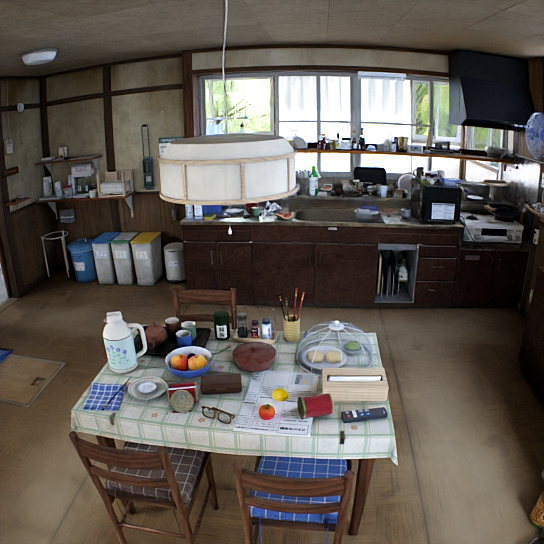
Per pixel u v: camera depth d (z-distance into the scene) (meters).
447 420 2.583
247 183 1.416
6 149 4.032
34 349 3.437
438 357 3.305
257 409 1.682
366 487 1.672
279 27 3.043
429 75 3.937
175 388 1.677
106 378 1.860
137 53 3.931
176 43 3.570
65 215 4.972
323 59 4.004
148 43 3.401
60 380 3.033
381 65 3.963
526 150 3.740
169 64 4.348
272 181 1.461
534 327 2.783
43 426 2.512
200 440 1.581
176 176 1.440
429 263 3.917
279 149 1.475
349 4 2.231
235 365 1.986
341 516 1.302
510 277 3.876
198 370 1.822
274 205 4.283
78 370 3.180
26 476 2.061
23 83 4.185
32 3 1.586
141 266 4.711
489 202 4.205
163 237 5.029
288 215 3.999
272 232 3.967
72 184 4.810
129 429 1.605
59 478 2.095
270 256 4.045
